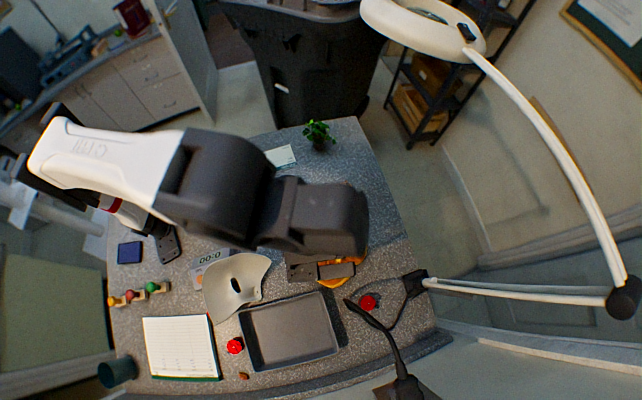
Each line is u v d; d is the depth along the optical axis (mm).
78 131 112
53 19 603
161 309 441
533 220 924
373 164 607
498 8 596
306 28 634
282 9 608
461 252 1392
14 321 368
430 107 1229
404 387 193
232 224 130
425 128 1525
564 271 644
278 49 878
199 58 1414
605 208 482
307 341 438
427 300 480
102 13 835
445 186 1576
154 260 484
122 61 962
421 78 1251
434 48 188
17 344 342
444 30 175
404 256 518
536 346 200
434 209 1502
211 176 127
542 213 855
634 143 310
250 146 146
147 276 467
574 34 384
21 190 566
